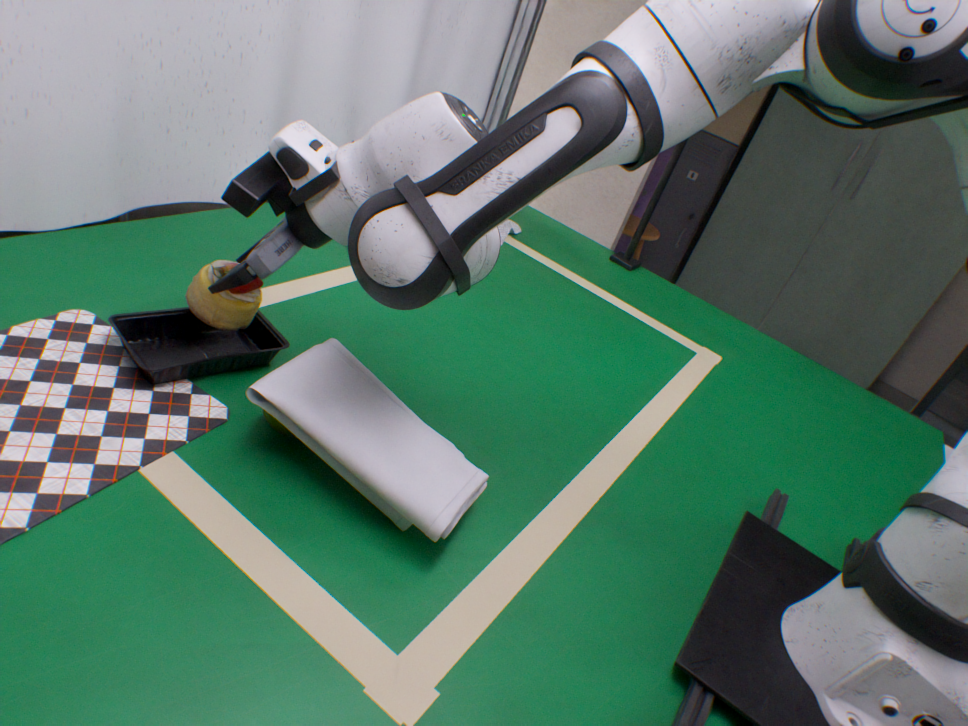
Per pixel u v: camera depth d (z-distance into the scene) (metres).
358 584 0.584
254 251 0.644
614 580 0.688
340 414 0.640
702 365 1.202
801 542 0.848
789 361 1.357
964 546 0.520
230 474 0.641
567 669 0.580
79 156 0.875
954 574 0.528
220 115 1.034
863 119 0.493
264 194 0.627
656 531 0.775
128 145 0.942
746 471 0.949
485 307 1.115
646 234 3.186
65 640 0.465
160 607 0.509
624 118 0.496
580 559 0.697
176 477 0.617
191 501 0.600
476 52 1.471
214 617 0.516
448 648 0.560
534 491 0.765
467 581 0.626
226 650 0.498
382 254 0.528
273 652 0.508
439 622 0.578
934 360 3.488
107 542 0.539
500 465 0.784
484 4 1.404
